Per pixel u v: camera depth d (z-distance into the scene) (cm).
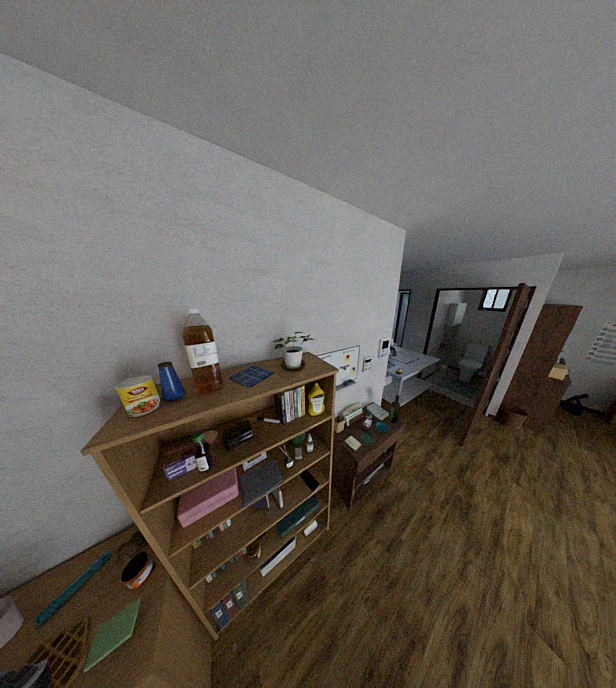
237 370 72.6
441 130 47.7
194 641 63.8
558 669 71.6
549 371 191.7
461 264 237.2
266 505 86.1
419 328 306.5
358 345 125.4
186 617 62.0
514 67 33.6
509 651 75.8
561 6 26.0
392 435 124.0
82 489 55.9
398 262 128.0
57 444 49.8
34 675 31.7
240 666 72.7
